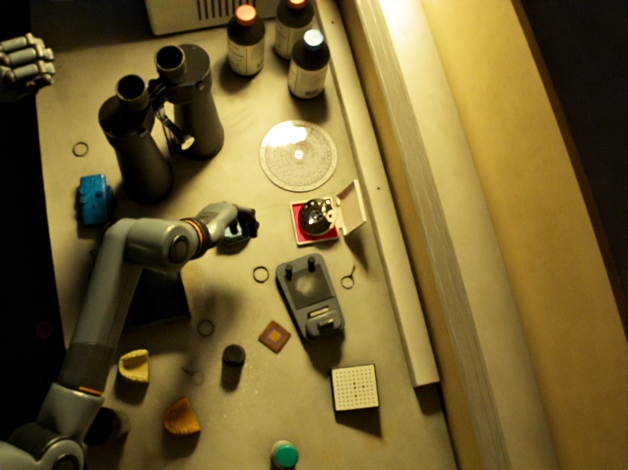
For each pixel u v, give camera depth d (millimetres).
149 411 1146
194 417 1136
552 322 725
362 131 1282
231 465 1138
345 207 1251
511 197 768
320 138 1308
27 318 1710
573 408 708
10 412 1642
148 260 902
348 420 1180
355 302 1236
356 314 1230
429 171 858
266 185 1275
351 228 1236
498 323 807
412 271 1245
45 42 1305
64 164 1243
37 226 2027
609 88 609
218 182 1267
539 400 788
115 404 1142
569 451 733
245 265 1232
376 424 1183
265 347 1197
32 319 1711
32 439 827
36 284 1981
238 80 1326
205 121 1146
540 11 623
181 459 1131
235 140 1292
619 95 608
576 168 592
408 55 890
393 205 1250
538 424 780
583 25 625
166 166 1191
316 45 1158
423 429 1189
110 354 924
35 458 804
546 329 743
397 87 915
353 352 1212
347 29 1347
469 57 798
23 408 1648
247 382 1178
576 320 670
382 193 1254
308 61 1192
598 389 647
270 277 1231
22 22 2203
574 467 726
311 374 1194
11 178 2056
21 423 1639
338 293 1237
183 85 1000
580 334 666
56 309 1728
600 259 603
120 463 1117
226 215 1040
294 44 1206
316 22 1381
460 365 886
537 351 776
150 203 1235
